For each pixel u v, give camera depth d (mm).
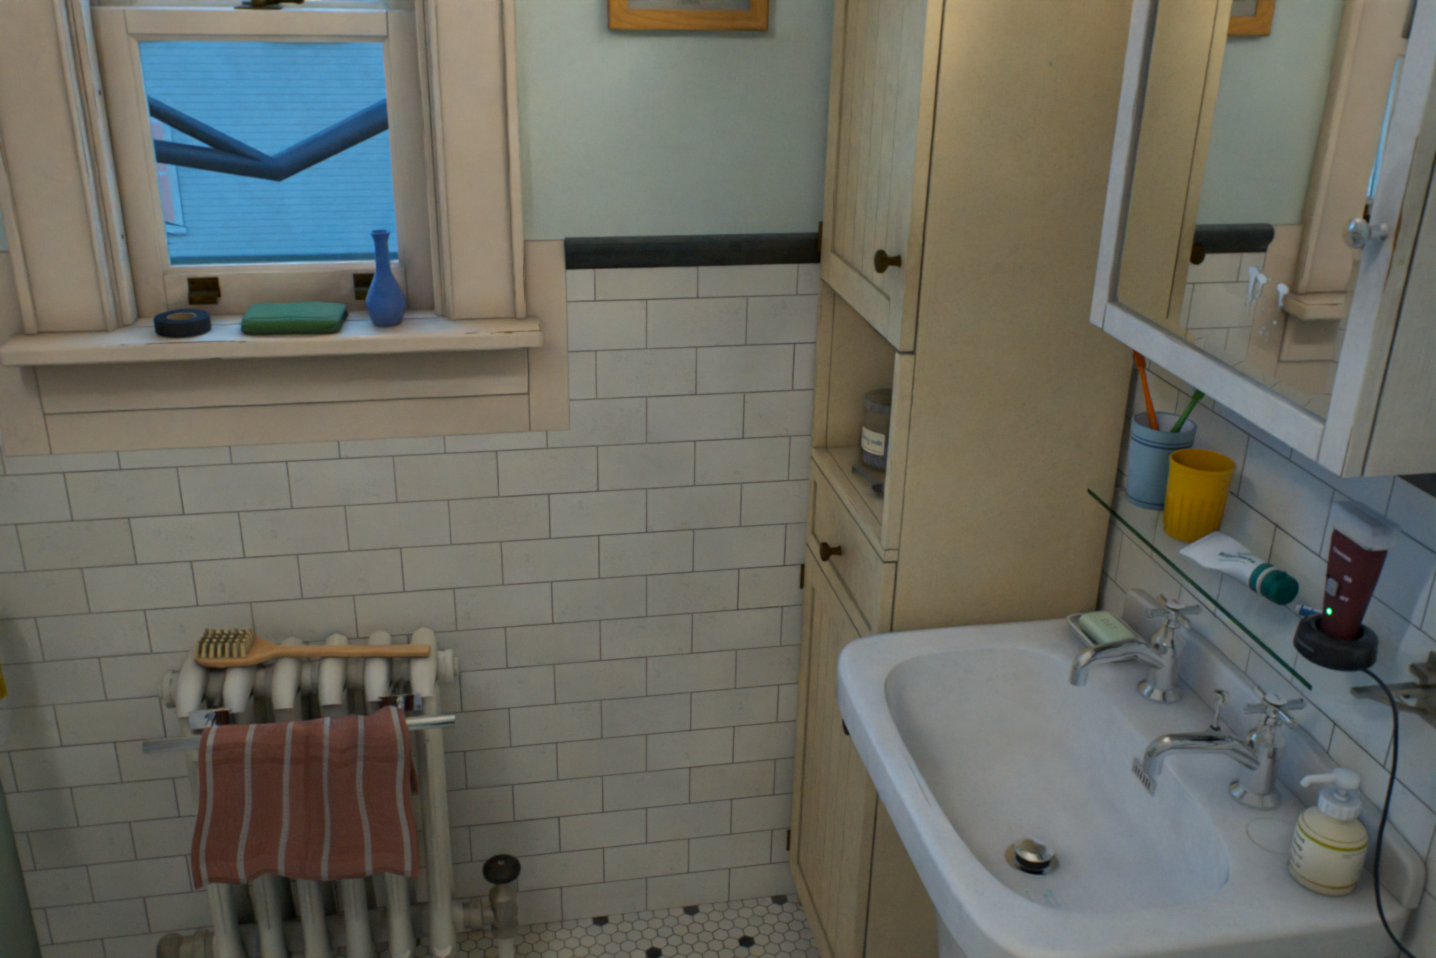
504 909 2094
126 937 2148
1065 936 1152
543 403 1928
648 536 2047
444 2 1685
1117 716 1502
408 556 1982
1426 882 1194
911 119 1488
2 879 1977
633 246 1850
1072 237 1557
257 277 1839
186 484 1873
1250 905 1195
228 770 1750
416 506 1954
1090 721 1556
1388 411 1038
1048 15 1448
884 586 1699
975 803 1548
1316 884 1207
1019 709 1641
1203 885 1313
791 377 1990
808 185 1891
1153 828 1421
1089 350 1620
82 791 2030
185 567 1921
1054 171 1520
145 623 1943
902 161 1526
